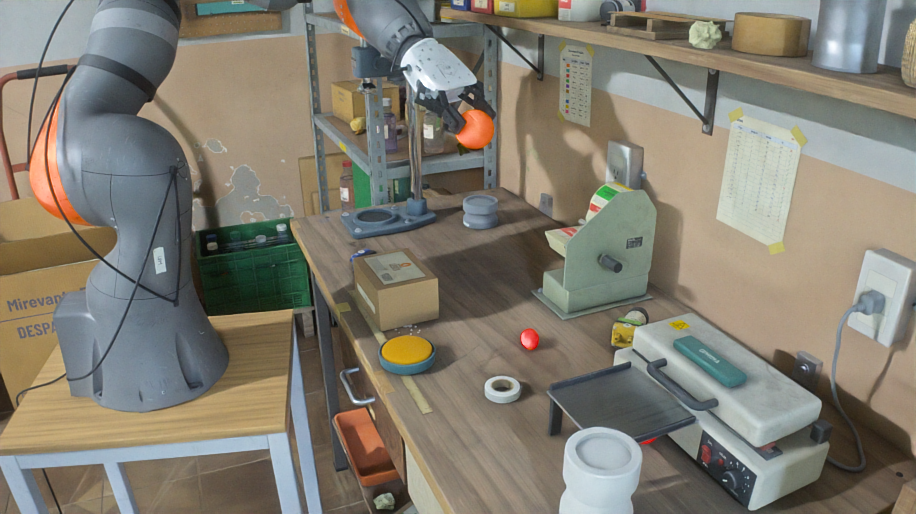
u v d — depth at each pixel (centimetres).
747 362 84.0
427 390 100.0
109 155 88.7
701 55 82.9
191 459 201.0
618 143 130.2
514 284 131.8
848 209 88.0
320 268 139.6
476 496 79.8
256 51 250.0
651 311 121.0
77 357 102.4
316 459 202.0
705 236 116.9
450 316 120.5
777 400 76.4
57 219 219.6
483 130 108.6
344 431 183.1
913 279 77.9
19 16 212.0
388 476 163.9
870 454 83.3
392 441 104.9
